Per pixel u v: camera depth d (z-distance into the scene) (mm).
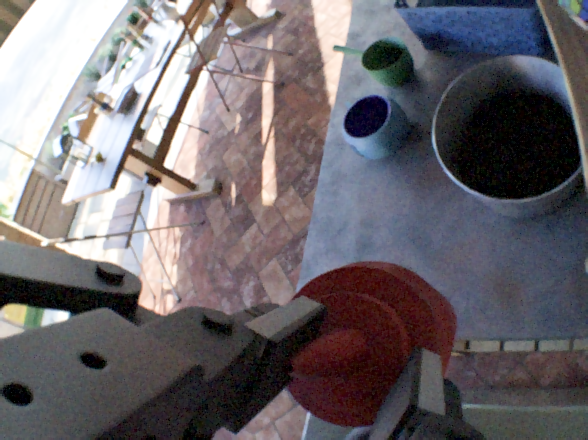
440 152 457
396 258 542
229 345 51
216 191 2402
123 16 5472
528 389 956
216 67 3014
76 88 4875
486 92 488
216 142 2714
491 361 1117
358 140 591
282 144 2243
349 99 734
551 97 432
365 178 634
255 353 62
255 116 2542
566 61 255
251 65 2901
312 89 2289
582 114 234
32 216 3816
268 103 2514
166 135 2439
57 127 4649
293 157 2140
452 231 504
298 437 1424
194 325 53
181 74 3798
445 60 624
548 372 970
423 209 546
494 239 461
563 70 257
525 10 422
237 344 53
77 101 4899
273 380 72
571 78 248
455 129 500
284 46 2724
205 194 2454
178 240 2518
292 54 2607
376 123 659
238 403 61
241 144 2505
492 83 476
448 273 484
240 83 2875
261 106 2550
